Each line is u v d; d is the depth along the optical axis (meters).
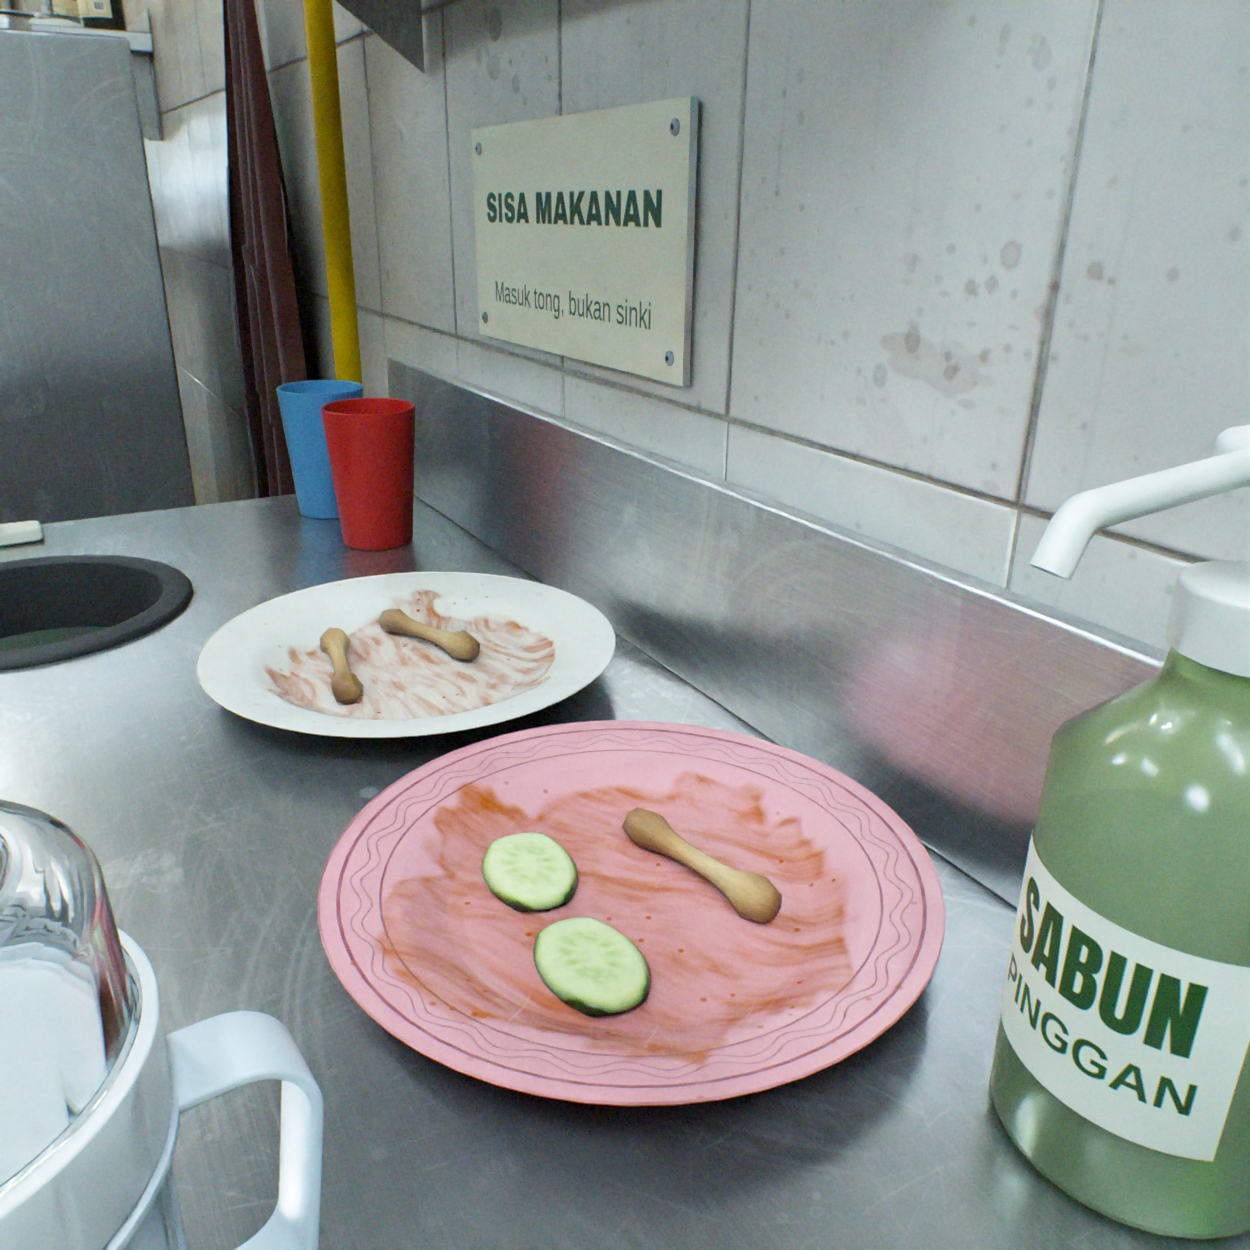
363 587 0.736
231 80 1.303
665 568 0.642
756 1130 0.336
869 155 0.459
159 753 0.557
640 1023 0.373
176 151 1.942
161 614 0.726
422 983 0.370
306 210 1.253
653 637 0.670
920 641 0.462
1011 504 0.428
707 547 0.597
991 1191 0.316
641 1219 0.306
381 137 0.986
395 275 1.020
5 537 0.872
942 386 0.447
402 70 0.912
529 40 0.706
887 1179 0.319
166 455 1.443
